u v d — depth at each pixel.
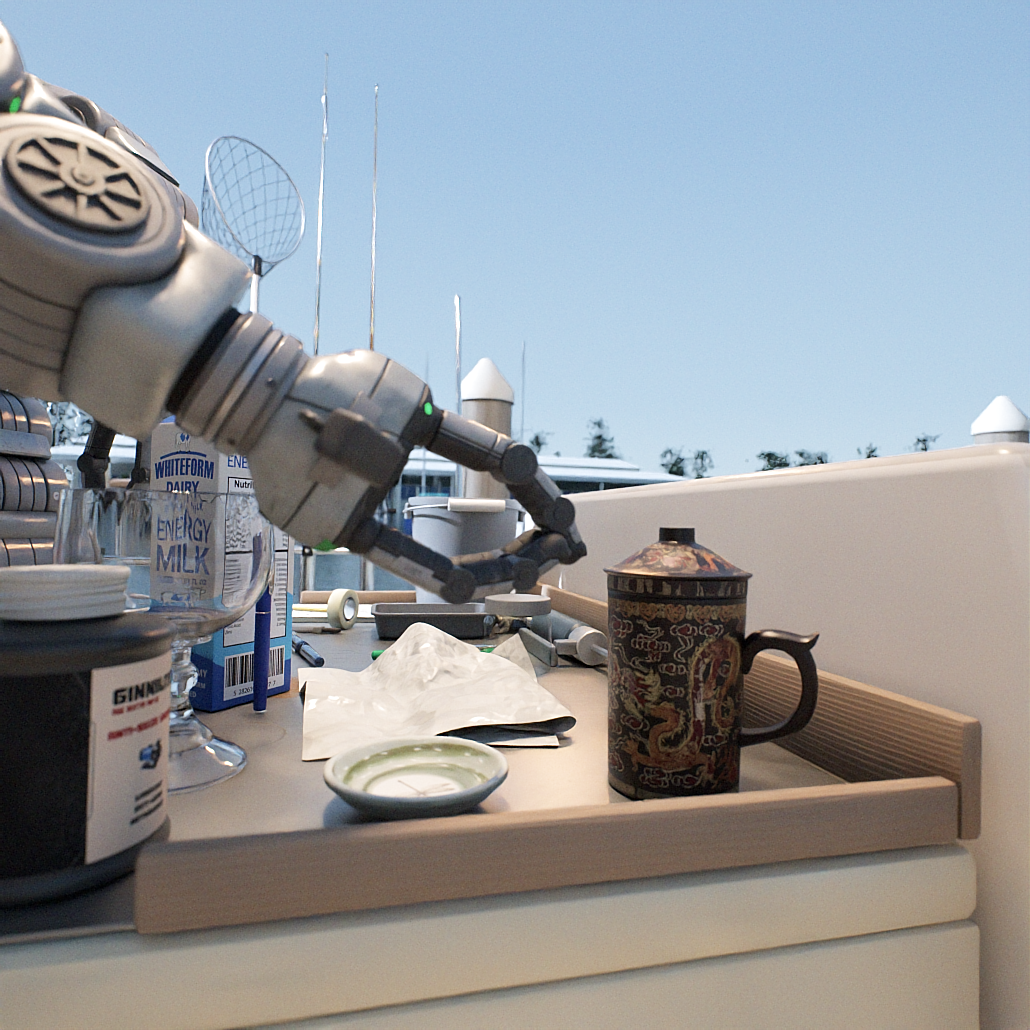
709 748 0.364
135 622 0.300
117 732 0.280
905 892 0.322
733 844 0.300
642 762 0.370
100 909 0.259
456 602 0.317
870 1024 0.316
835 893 0.312
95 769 0.273
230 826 0.331
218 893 0.248
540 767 0.422
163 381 0.253
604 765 0.428
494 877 0.273
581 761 0.434
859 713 0.397
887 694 0.382
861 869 0.318
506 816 0.280
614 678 0.389
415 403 0.300
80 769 0.269
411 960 0.265
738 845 0.300
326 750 0.432
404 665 0.600
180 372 0.258
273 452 0.277
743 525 0.563
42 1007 0.234
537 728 0.480
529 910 0.278
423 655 0.602
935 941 0.326
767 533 0.531
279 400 0.274
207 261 0.267
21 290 0.233
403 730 0.479
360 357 0.299
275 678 0.578
